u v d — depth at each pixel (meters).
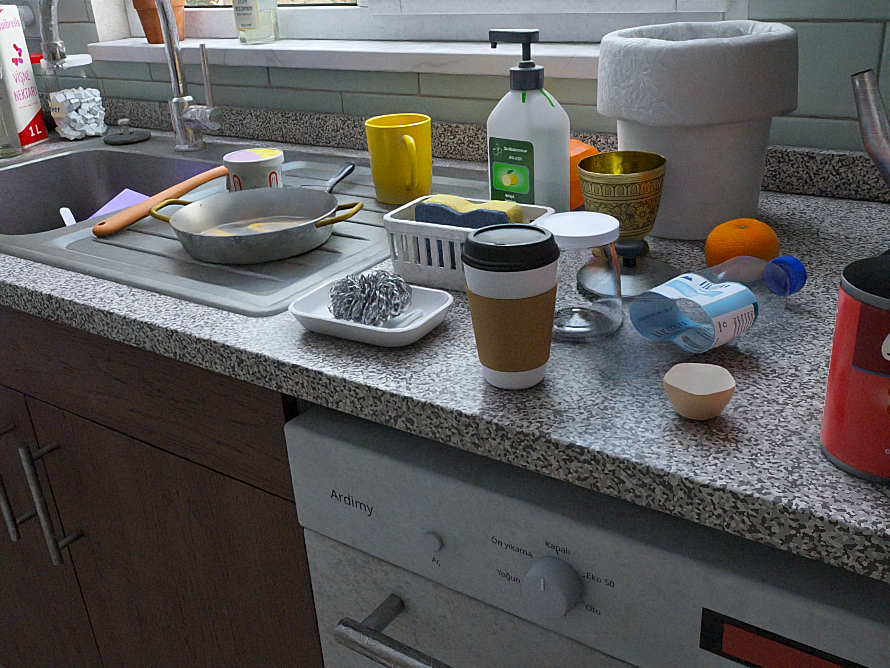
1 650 1.440
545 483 0.645
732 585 0.543
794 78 0.817
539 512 0.616
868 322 0.453
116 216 1.018
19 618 1.333
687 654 0.585
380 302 0.682
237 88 1.467
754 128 0.826
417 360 0.656
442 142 1.241
